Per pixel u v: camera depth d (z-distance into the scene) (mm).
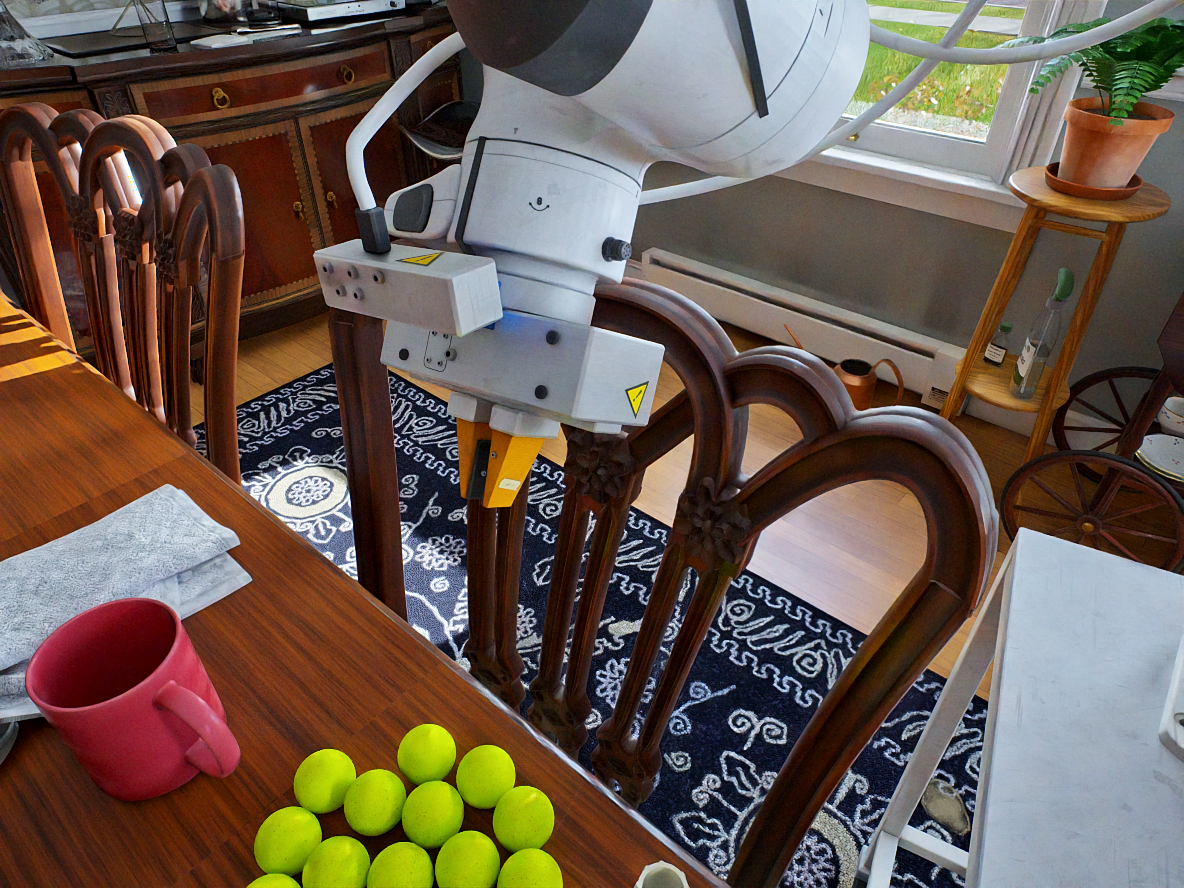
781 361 464
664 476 1928
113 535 609
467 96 2884
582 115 328
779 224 2276
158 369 979
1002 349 1741
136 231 890
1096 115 1345
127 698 420
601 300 531
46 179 1814
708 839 1204
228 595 601
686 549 528
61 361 883
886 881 967
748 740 1340
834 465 447
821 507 1836
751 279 2409
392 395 2209
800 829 502
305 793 444
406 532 1755
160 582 587
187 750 468
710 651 1492
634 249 2694
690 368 502
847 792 1266
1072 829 486
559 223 331
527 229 330
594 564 591
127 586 568
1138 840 480
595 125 328
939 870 1168
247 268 2183
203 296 2149
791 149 304
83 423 785
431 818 429
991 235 1905
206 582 607
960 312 2045
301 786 446
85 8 2021
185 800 470
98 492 699
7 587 563
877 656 441
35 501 689
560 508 1823
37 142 952
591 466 559
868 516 1811
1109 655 593
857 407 2103
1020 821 489
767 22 249
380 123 301
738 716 1378
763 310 2363
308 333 2510
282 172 2130
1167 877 463
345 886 404
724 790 1268
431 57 313
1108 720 548
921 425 411
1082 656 592
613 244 341
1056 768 518
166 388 941
